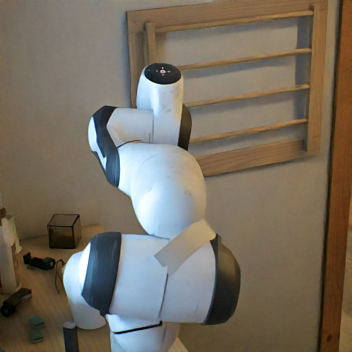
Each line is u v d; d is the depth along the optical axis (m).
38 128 2.012
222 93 2.205
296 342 2.741
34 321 1.692
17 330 1.684
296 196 2.474
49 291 1.838
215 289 0.885
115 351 1.276
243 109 2.257
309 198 2.500
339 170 2.481
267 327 2.651
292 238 2.538
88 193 2.150
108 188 2.171
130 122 1.213
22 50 1.913
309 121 2.321
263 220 2.455
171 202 0.910
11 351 1.609
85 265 0.884
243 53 2.182
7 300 1.747
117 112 1.224
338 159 2.461
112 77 2.043
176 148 1.028
